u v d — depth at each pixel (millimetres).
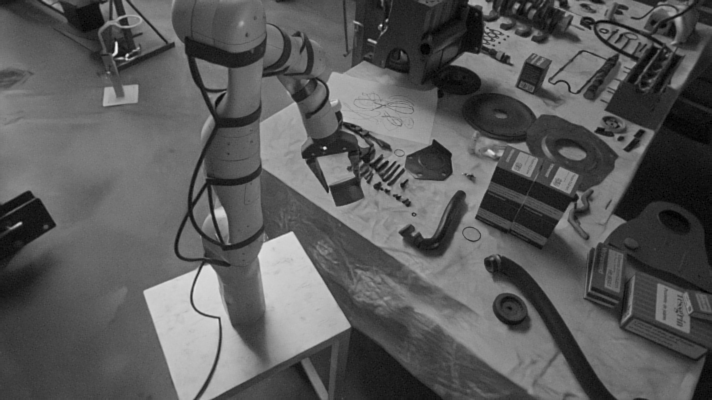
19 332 1862
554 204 1229
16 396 1699
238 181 740
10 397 1695
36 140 2622
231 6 568
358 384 1820
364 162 1545
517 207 1298
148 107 2896
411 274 1267
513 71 2014
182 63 3257
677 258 1302
